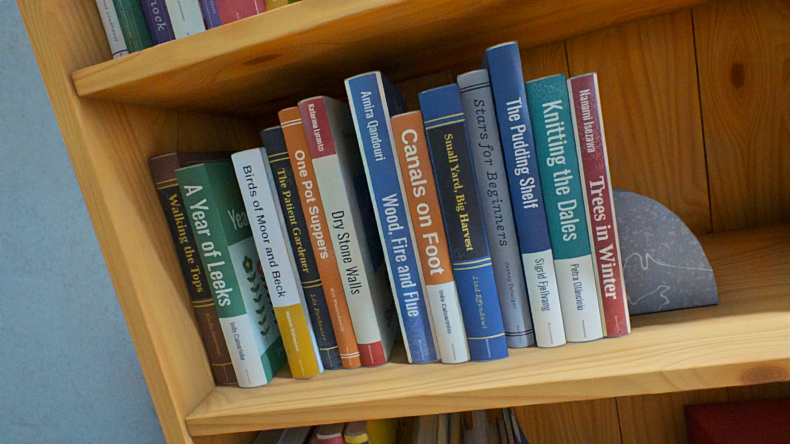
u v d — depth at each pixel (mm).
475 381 311
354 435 369
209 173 350
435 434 404
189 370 368
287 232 362
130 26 330
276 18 273
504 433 486
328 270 355
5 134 693
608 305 324
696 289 342
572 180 309
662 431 578
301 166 341
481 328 329
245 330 368
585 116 300
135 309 332
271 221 349
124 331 733
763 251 429
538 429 607
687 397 563
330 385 352
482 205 328
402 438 488
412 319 346
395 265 340
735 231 505
